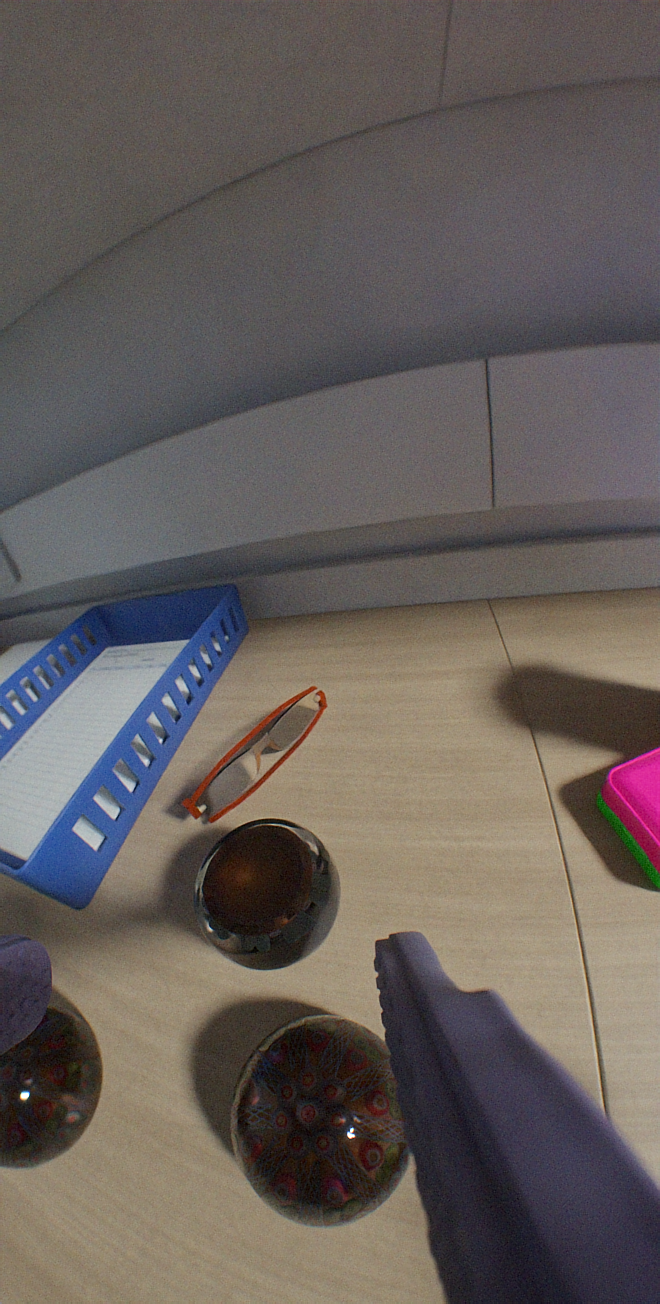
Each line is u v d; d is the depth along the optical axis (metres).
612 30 0.084
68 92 0.101
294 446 0.318
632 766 0.168
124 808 0.242
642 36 0.082
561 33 0.092
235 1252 0.065
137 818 0.254
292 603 0.453
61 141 0.130
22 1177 0.082
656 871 0.134
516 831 0.185
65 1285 0.052
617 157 0.152
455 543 0.382
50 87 0.095
